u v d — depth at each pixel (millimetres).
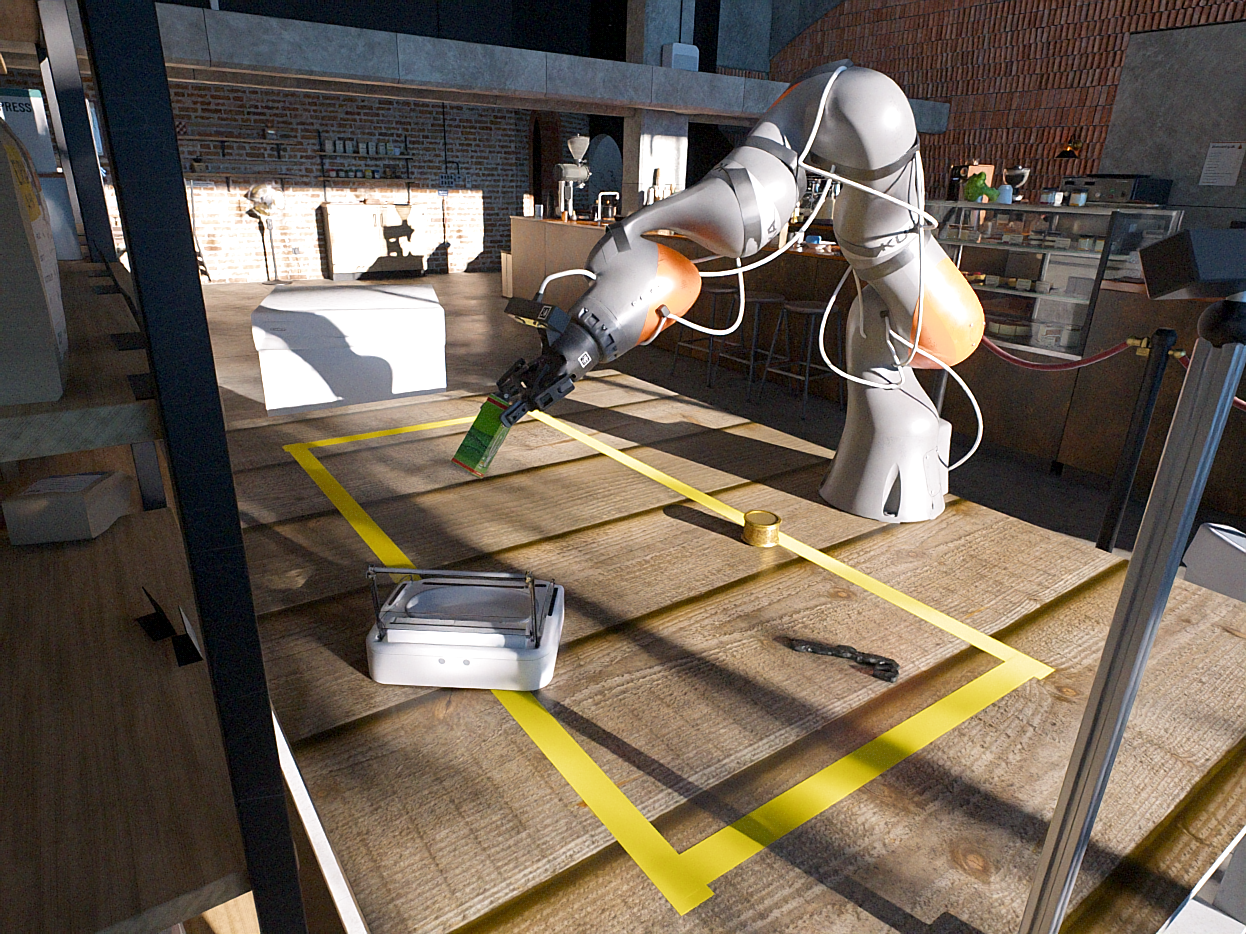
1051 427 3713
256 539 1295
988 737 881
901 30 10701
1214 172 4880
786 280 5050
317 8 8684
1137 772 835
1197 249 371
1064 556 1319
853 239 1235
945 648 1048
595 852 717
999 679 985
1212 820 774
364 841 721
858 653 1015
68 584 936
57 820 602
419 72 6350
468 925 644
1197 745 878
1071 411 3622
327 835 734
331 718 881
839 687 961
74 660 795
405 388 2734
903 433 1404
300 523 1358
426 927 641
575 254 7079
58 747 677
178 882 553
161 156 378
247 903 937
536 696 928
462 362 5641
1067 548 1349
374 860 702
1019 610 1147
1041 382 3712
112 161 369
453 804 766
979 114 10031
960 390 4068
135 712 723
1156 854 732
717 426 1955
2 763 657
